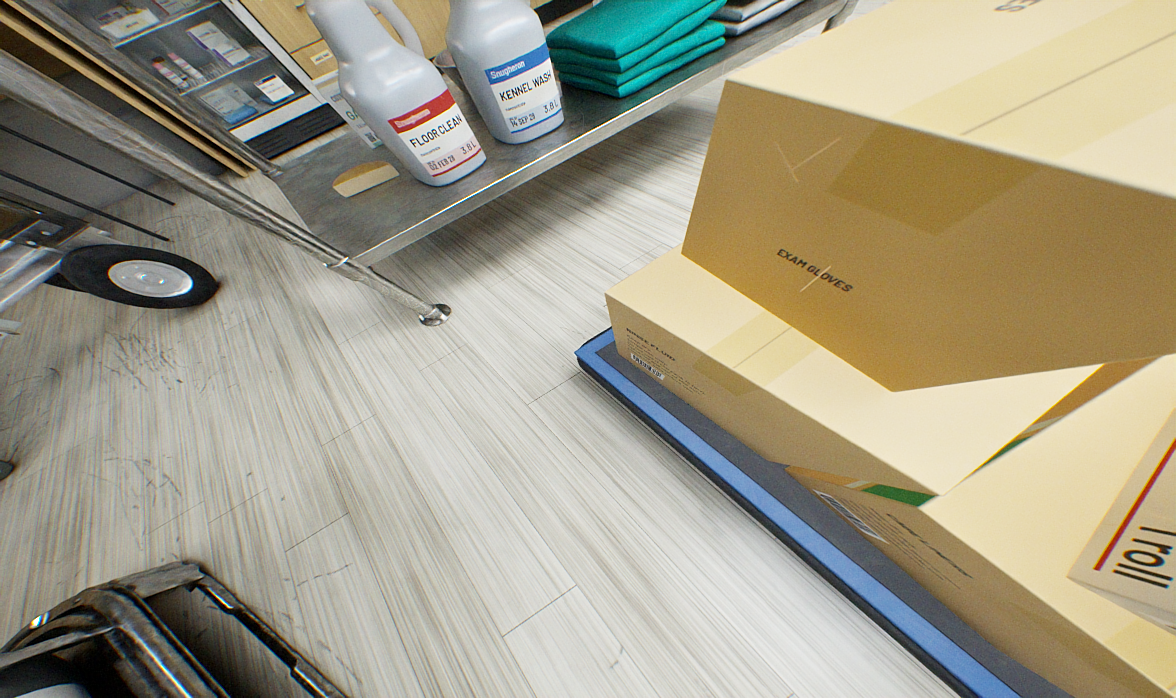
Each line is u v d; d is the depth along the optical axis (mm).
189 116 589
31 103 244
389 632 453
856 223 118
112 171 1469
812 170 117
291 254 998
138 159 296
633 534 452
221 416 720
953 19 107
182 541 587
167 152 306
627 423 531
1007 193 82
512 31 419
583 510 480
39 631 434
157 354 882
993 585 170
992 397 158
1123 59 84
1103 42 88
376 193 584
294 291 899
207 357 833
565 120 578
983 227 90
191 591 516
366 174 574
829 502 287
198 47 1067
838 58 110
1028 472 168
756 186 141
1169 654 131
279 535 555
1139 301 77
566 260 746
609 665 390
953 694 328
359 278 525
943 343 124
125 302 820
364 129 645
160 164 305
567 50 573
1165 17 88
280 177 705
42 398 888
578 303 676
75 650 438
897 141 92
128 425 766
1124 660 133
